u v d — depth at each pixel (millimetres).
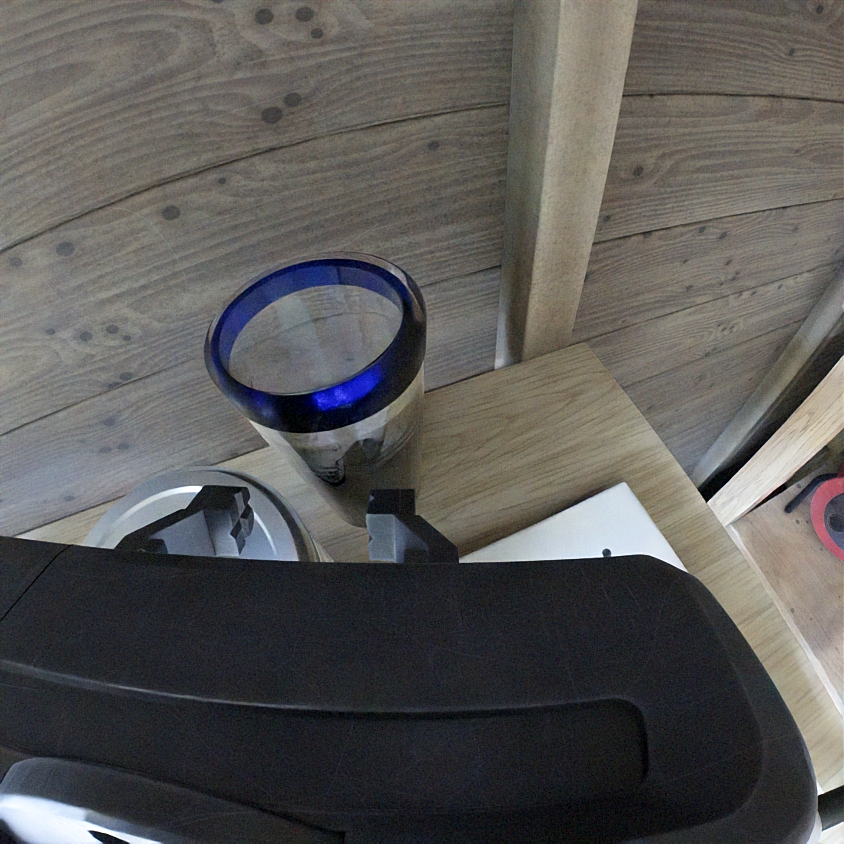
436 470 300
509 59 209
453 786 54
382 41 182
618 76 192
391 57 190
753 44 234
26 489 303
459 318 355
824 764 175
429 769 57
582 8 159
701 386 664
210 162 197
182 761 53
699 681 64
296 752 58
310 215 243
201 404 319
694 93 260
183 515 122
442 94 214
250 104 184
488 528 275
